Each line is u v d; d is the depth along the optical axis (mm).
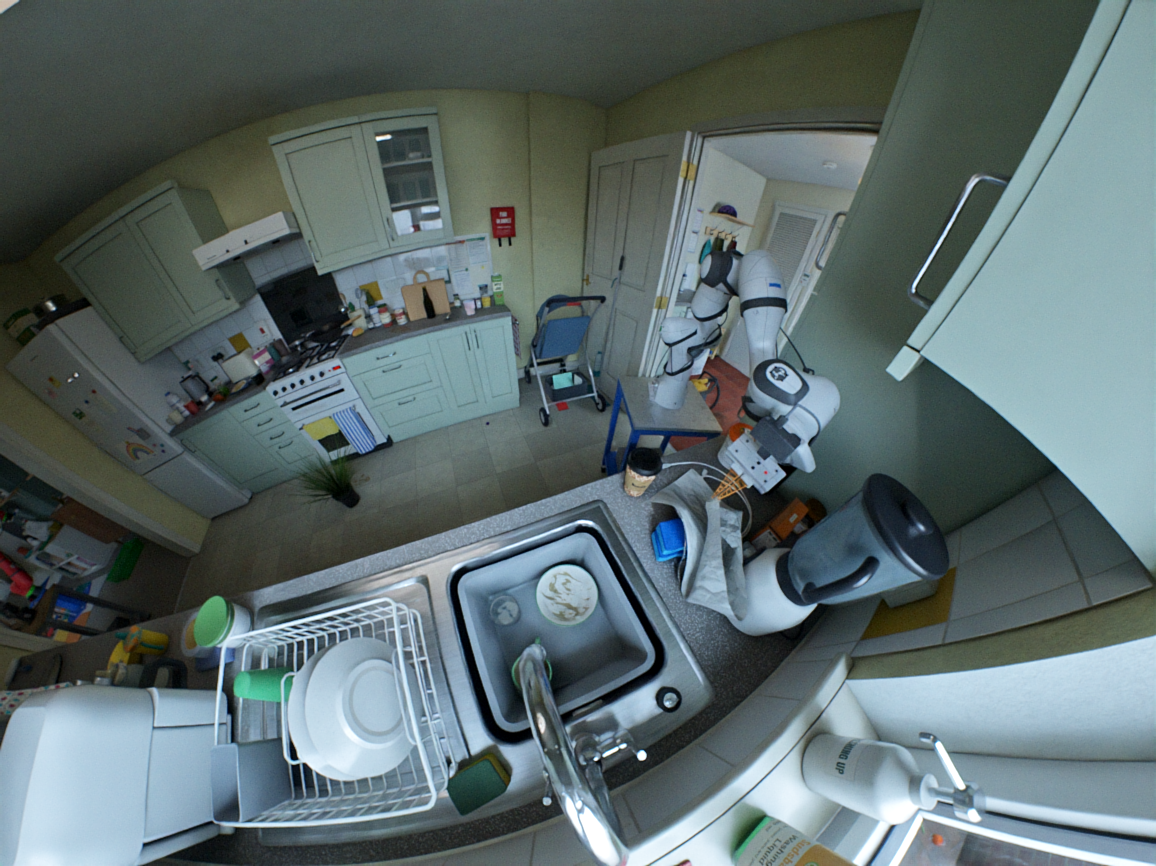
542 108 878
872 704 167
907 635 176
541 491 1708
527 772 265
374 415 1645
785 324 2245
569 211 1503
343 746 164
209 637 236
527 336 2296
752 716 275
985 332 70
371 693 237
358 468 1776
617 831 103
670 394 1028
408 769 247
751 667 364
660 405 1081
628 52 448
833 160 777
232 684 243
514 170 1190
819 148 731
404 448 1929
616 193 1233
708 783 190
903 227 177
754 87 382
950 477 230
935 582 190
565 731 120
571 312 2217
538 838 185
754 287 406
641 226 1236
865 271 270
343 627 368
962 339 89
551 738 112
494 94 762
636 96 774
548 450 1950
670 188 940
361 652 270
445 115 779
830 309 365
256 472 1382
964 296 76
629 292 1605
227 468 1208
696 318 747
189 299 607
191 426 863
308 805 147
